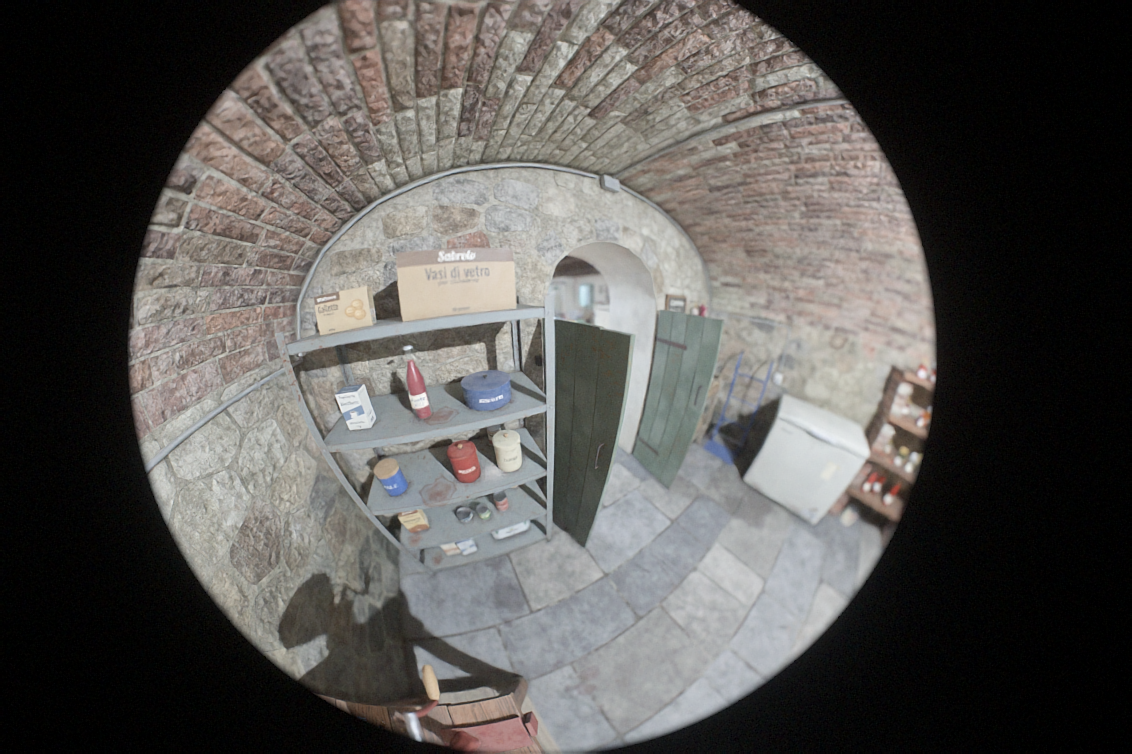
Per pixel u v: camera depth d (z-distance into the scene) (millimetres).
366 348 757
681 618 403
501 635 486
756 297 1326
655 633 375
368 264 670
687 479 1423
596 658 322
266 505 221
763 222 744
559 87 326
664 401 1456
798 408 854
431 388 897
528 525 1106
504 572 890
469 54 164
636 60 182
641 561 855
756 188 548
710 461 1535
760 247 960
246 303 270
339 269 617
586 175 919
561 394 995
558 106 417
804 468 627
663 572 733
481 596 717
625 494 1439
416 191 663
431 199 702
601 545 1038
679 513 1127
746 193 631
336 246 585
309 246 468
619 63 207
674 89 250
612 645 378
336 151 252
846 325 505
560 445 1090
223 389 189
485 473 845
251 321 308
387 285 733
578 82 300
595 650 369
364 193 505
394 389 851
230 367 224
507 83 289
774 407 1235
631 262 1366
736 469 1319
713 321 989
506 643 440
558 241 989
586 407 834
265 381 368
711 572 595
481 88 289
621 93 328
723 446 1661
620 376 645
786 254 794
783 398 1042
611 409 704
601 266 1685
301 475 442
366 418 563
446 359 926
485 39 129
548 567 923
